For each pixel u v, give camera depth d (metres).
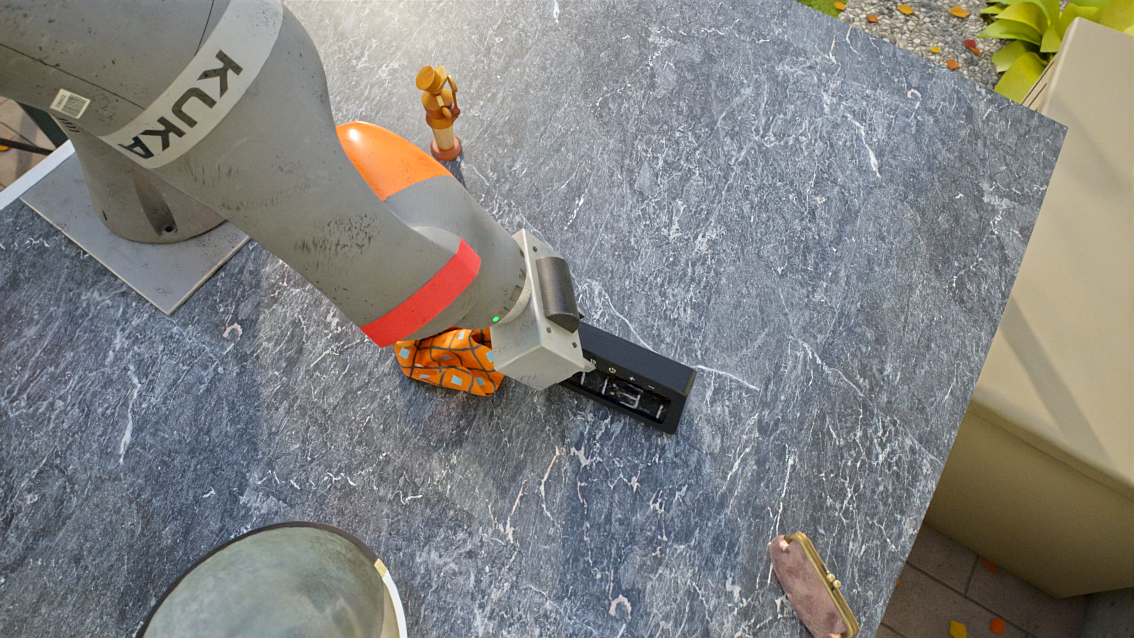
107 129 0.382
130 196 0.833
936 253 0.927
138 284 0.857
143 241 0.881
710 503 0.758
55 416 0.780
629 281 0.891
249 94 0.398
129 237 0.881
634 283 0.890
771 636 0.696
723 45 1.108
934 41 2.373
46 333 0.830
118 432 0.774
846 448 0.793
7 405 0.784
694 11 1.146
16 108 2.105
